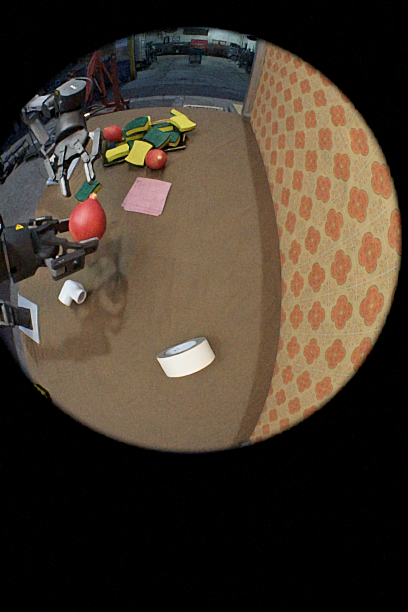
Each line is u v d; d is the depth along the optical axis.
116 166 0.590
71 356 0.352
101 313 0.417
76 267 0.206
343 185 0.216
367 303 0.133
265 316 0.432
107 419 0.261
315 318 0.276
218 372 0.373
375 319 0.099
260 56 0.345
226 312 0.436
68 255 0.190
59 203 0.531
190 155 0.615
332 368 0.153
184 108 0.758
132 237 0.497
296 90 0.272
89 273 0.453
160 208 0.523
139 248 0.487
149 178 0.571
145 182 0.555
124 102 1.984
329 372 0.155
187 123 0.584
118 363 0.368
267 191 0.575
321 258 0.296
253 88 0.562
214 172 0.590
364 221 0.166
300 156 0.363
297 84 0.251
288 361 0.318
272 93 0.426
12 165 1.860
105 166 0.572
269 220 0.534
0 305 0.221
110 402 0.304
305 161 0.344
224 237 0.507
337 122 0.175
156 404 0.322
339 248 0.238
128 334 0.403
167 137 0.563
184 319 0.427
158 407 0.318
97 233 0.261
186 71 3.175
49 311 0.396
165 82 2.675
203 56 5.165
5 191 1.597
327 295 0.255
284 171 0.466
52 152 0.450
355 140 0.142
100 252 0.477
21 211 1.449
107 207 0.528
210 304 0.442
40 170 1.689
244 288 0.459
